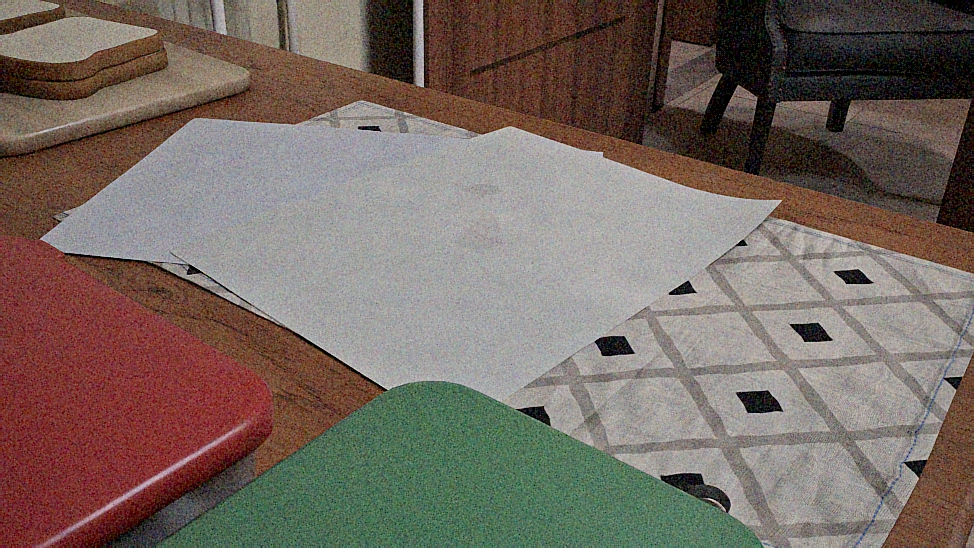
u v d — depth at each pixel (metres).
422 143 0.647
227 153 0.623
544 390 0.405
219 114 0.694
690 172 0.622
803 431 0.386
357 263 0.496
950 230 0.556
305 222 0.535
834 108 2.833
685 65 3.450
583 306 0.464
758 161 2.279
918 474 0.364
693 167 0.630
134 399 0.281
